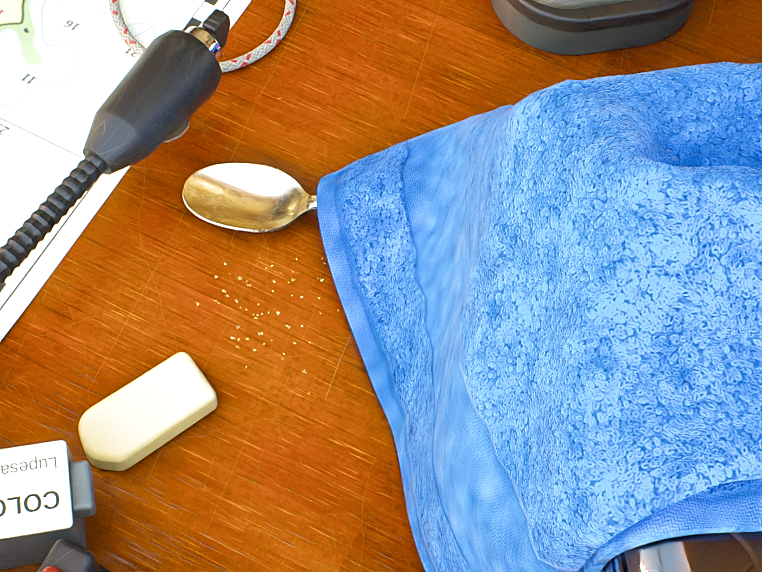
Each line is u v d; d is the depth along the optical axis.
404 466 0.491
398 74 0.584
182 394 0.495
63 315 0.523
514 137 0.427
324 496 0.494
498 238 0.424
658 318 0.375
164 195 0.550
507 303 0.416
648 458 0.359
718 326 0.372
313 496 0.494
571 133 0.409
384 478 0.498
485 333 0.422
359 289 0.522
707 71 0.427
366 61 0.586
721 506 0.360
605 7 0.575
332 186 0.535
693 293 0.374
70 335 0.519
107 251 0.537
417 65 0.586
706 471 0.353
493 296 0.422
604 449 0.365
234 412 0.507
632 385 0.369
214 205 0.545
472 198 0.471
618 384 0.370
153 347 0.518
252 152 0.562
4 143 0.558
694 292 0.374
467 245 0.467
